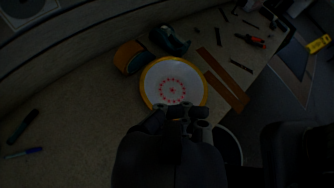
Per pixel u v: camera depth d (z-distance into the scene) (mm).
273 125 352
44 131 323
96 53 434
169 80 455
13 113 317
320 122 1689
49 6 158
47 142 314
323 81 2207
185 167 87
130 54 354
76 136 339
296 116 1613
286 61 2064
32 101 346
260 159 1272
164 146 82
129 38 491
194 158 96
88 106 378
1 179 234
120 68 378
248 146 1311
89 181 301
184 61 447
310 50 2596
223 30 636
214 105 454
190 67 446
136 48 363
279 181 273
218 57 549
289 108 1641
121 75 437
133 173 100
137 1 373
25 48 239
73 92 385
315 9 3499
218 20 665
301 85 1913
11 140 274
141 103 412
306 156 299
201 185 90
